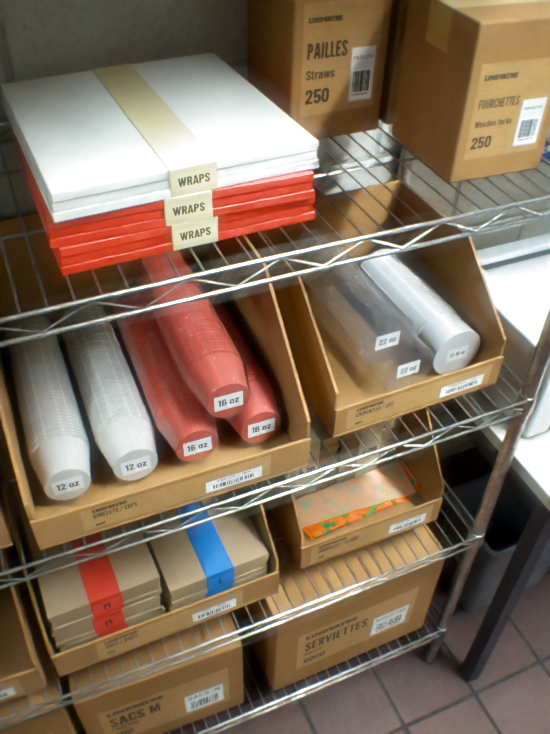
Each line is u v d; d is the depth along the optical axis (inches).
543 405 49.93
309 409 55.65
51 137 28.75
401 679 68.02
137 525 47.33
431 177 53.71
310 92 35.01
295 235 47.95
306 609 50.38
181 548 48.35
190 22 39.36
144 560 45.35
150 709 53.35
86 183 25.88
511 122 32.59
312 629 54.99
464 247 44.17
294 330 42.60
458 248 44.77
